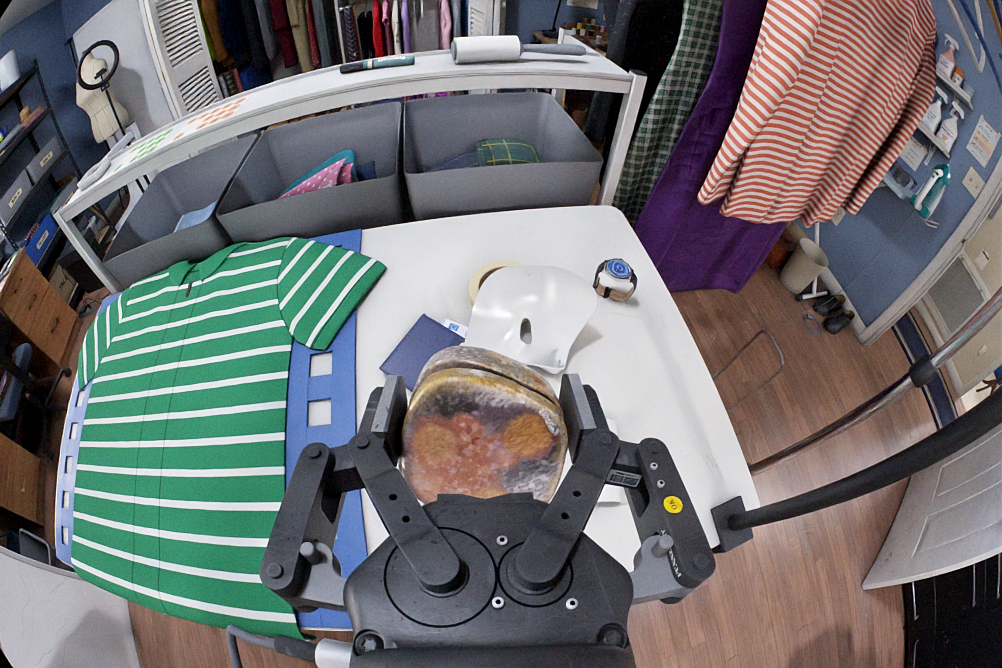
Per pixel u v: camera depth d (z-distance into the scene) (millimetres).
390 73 460
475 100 826
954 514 498
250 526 325
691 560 87
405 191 830
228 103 454
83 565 200
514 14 1532
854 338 1483
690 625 817
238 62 1763
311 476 109
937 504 649
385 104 781
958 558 327
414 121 836
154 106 1525
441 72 442
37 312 822
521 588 83
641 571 92
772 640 735
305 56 1597
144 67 1226
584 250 601
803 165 438
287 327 479
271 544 85
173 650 560
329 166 695
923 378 285
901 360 1420
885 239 1197
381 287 538
